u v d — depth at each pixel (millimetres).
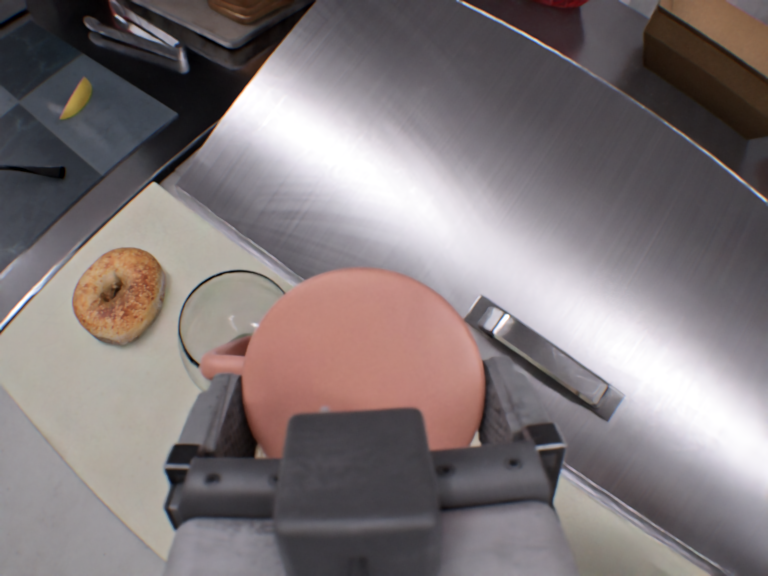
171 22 659
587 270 443
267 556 102
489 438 178
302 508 90
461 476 123
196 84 603
